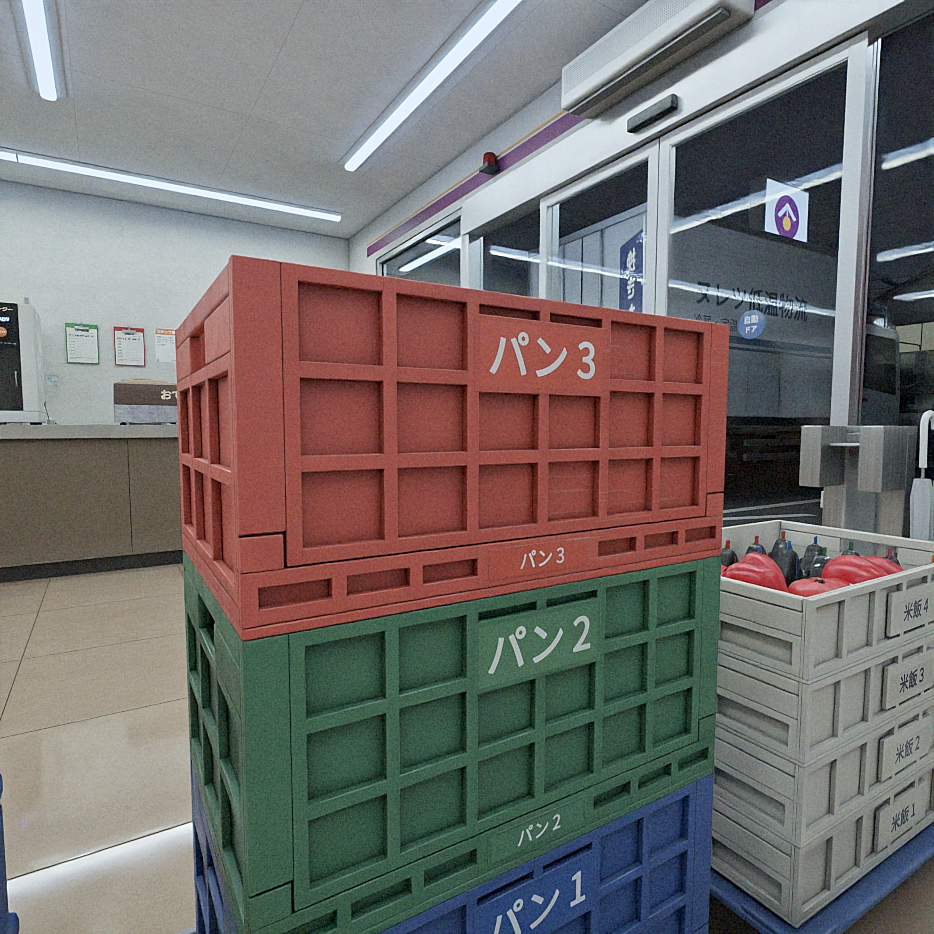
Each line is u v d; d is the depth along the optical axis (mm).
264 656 417
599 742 598
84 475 3109
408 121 3656
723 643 871
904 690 914
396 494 462
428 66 3078
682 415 643
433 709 502
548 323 528
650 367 610
